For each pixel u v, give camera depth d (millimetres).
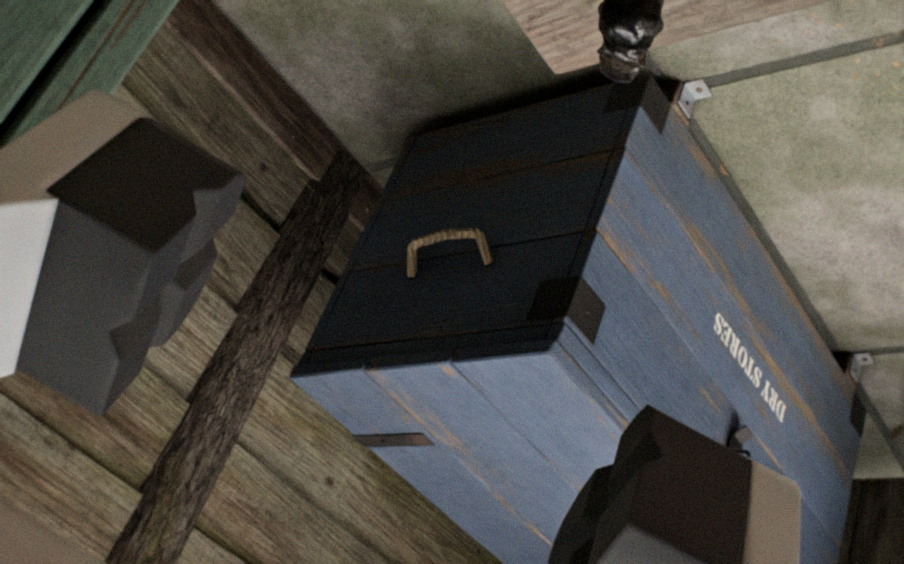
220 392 1768
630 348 1431
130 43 367
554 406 1399
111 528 1615
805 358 1832
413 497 2096
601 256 1406
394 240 1673
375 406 1576
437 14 1678
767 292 1750
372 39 1770
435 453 1633
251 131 1906
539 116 1653
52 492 1551
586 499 97
